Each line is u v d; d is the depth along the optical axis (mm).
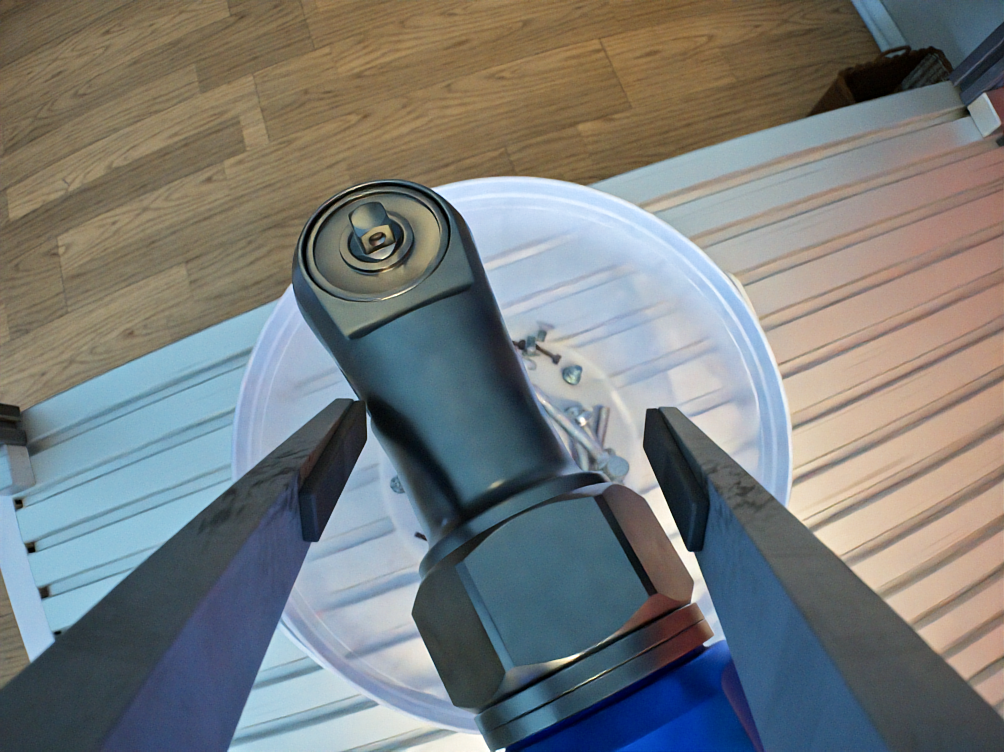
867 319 444
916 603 417
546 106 1398
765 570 61
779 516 70
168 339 1321
